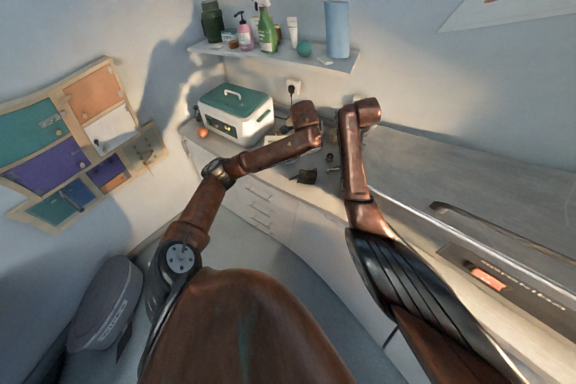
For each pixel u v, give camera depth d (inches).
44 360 42.84
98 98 33.18
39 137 26.52
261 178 35.33
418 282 12.43
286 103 50.65
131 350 40.60
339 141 18.94
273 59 33.27
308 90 43.82
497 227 16.94
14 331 37.80
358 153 16.96
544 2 20.15
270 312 9.20
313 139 18.79
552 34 20.71
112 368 40.34
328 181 30.19
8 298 35.30
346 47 27.50
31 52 27.55
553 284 16.50
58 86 27.43
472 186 20.39
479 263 18.18
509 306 18.98
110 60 33.36
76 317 38.82
